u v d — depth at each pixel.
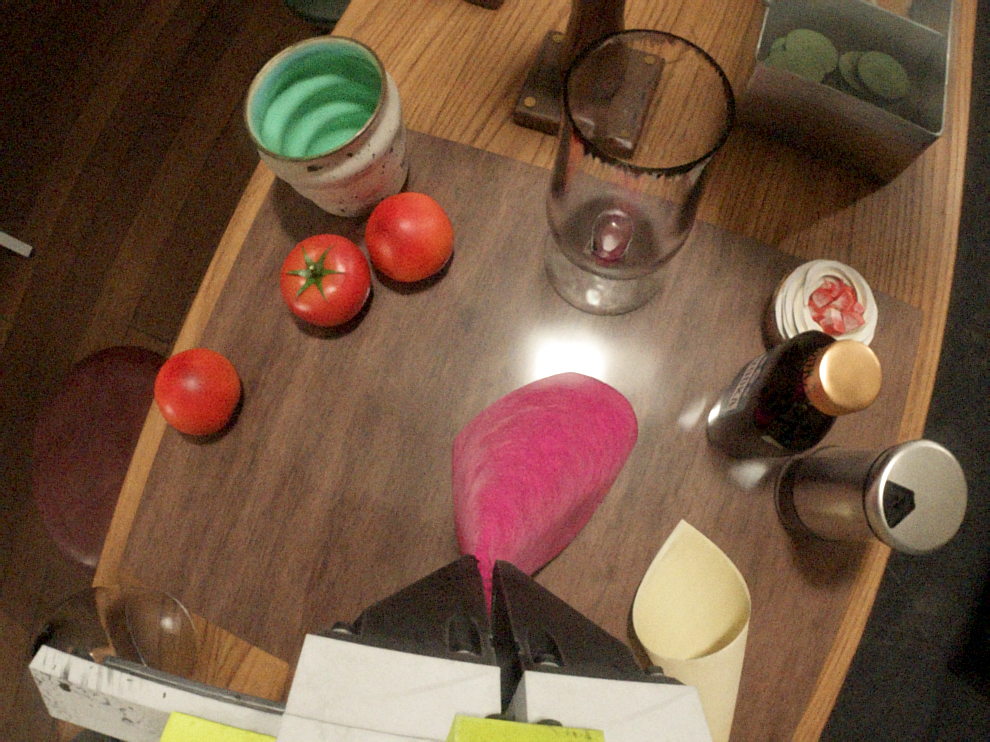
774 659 0.340
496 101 0.416
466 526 0.219
